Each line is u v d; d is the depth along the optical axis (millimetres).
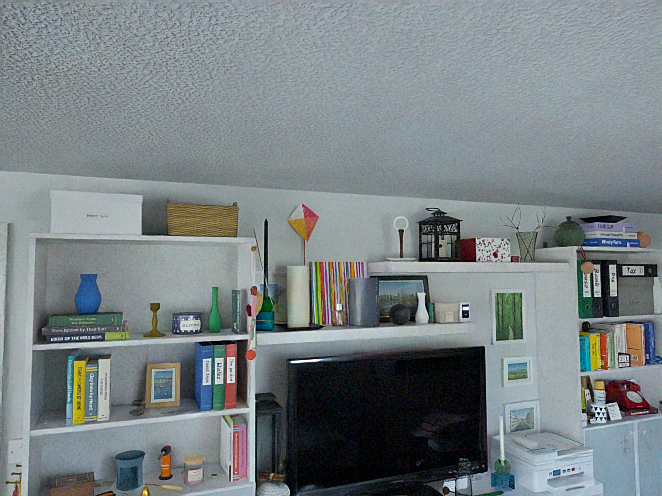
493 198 2659
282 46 891
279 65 971
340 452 2183
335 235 2445
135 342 1814
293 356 2329
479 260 2491
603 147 1606
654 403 3019
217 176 2044
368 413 2245
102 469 1982
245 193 2286
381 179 2122
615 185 2288
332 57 937
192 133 1430
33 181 1965
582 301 2631
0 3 748
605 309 2724
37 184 1969
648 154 1702
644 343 2850
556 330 2755
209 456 2140
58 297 1957
